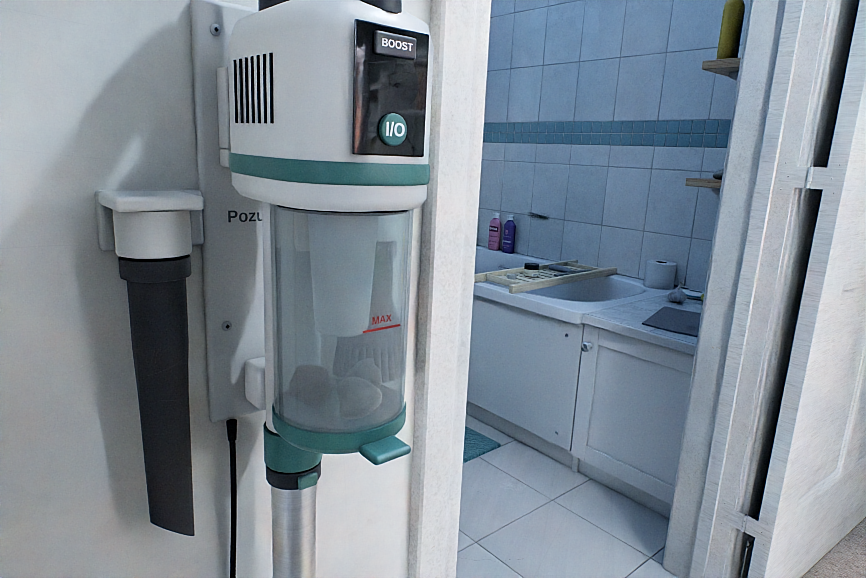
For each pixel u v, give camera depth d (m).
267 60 0.312
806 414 1.270
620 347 1.767
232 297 0.452
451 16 0.522
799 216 1.219
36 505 0.400
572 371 1.914
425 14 0.525
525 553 1.561
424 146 0.339
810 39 1.143
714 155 2.158
